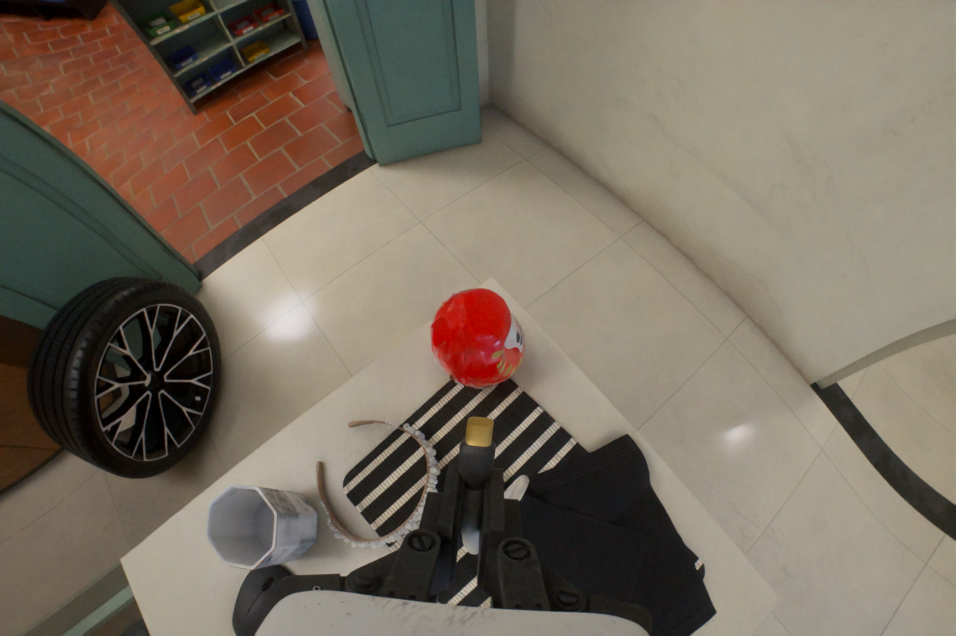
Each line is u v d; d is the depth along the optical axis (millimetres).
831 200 876
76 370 793
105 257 1124
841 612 1026
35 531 1240
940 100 610
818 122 776
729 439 1296
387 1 1106
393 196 1753
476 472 149
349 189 1787
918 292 792
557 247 1612
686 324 1464
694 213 1390
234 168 1920
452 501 139
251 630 350
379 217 1712
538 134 1843
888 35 610
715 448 1288
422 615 87
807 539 1134
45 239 915
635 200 1615
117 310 900
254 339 1522
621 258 1582
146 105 2373
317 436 462
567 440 445
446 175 1786
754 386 1360
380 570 114
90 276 1097
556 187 1733
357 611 86
